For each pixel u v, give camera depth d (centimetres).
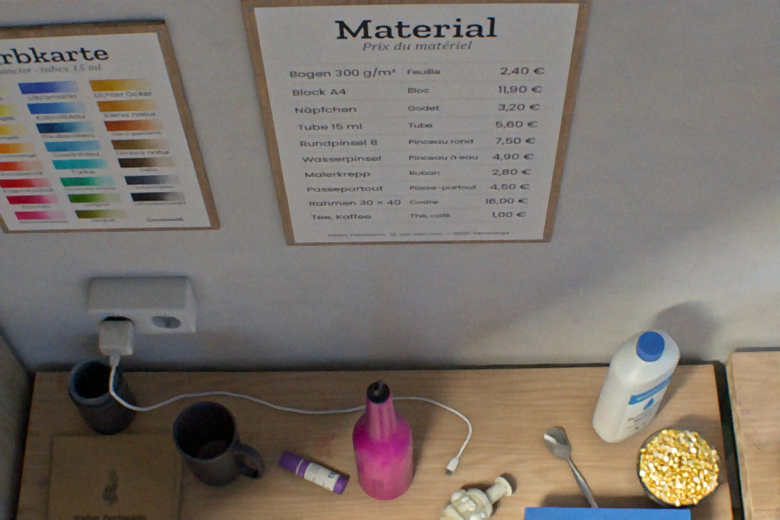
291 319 163.9
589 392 172.1
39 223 140.1
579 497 164.1
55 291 156.6
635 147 129.1
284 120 123.2
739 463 164.9
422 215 139.4
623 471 165.9
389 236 143.4
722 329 167.8
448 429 169.6
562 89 118.9
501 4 108.0
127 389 165.8
